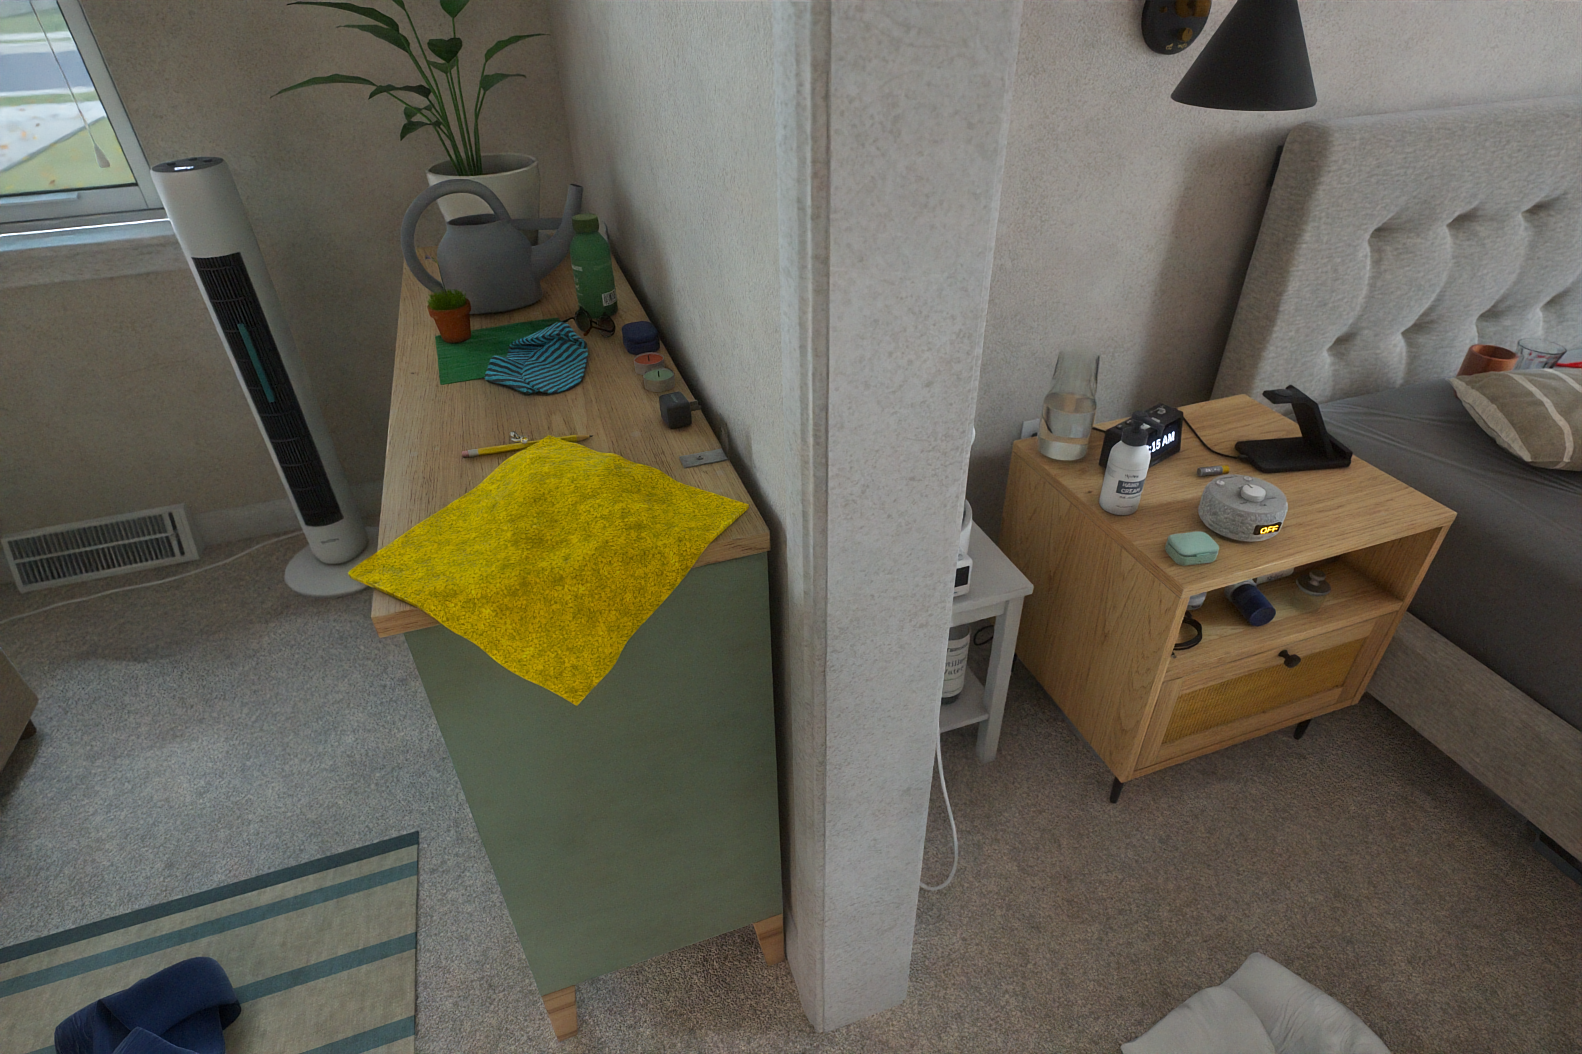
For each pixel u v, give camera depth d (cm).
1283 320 158.6
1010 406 164.6
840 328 58.9
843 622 74.8
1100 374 167.9
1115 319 161.7
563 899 100.7
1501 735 132.1
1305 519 125.7
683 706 89.9
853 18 48.4
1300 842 140.8
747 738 96.1
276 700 171.4
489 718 81.9
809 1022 118.9
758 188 67.2
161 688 174.8
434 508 83.4
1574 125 156.6
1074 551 135.9
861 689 80.5
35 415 189.0
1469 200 159.3
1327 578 141.0
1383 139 143.4
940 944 127.8
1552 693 130.2
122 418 195.2
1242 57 105.4
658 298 123.3
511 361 107.3
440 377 108.2
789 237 57.8
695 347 104.7
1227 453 141.8
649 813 97.5
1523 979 122.0
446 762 157.7
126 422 195.9
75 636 188.5
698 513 81.1
